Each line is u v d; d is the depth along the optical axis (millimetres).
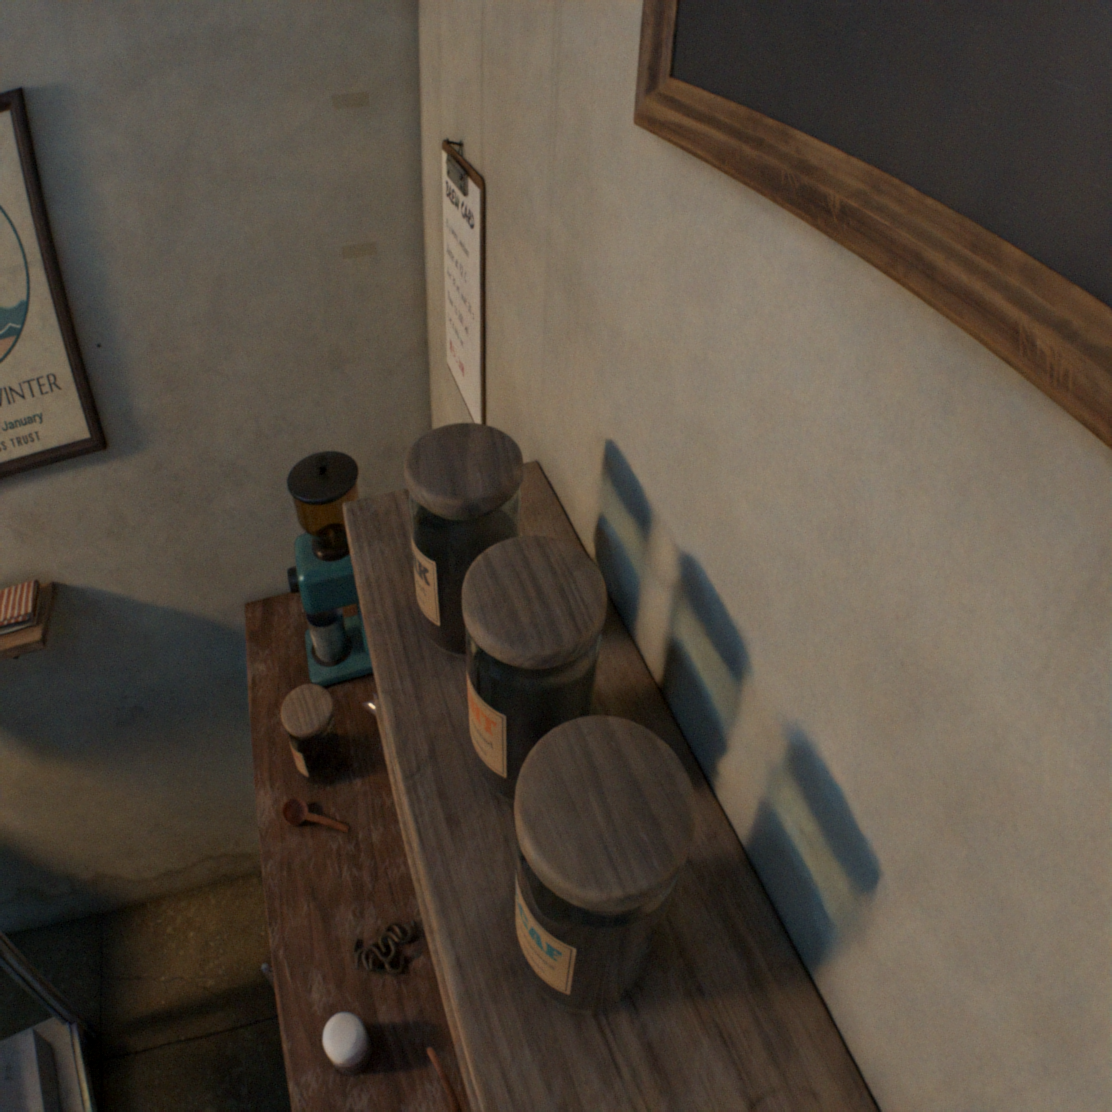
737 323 373
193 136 929
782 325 336
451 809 469
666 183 412
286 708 1087
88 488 1149
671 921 423
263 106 951
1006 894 248
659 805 322
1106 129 155
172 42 841
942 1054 290
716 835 467
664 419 474
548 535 673
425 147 1055
